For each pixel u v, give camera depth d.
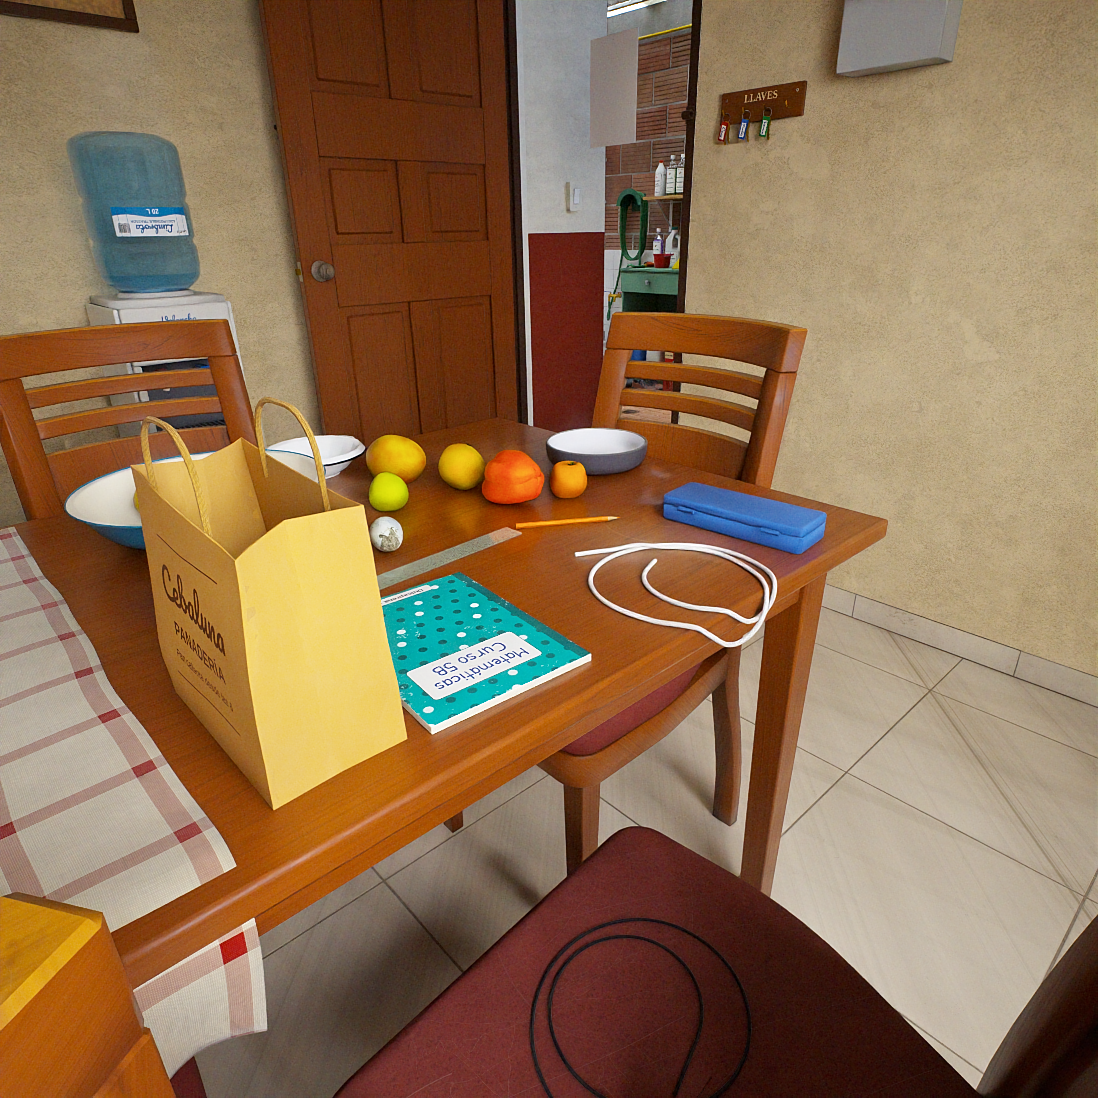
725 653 1.270
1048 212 1.602
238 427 1.403
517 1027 0.624
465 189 2.677
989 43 1.593
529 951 0.692
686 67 5.043
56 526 1.006
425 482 1.156
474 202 2.717
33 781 0.532
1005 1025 1.099
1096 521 1.703
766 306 2.161
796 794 1.552
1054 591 1.811
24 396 1.201
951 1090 0.577
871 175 1.847
